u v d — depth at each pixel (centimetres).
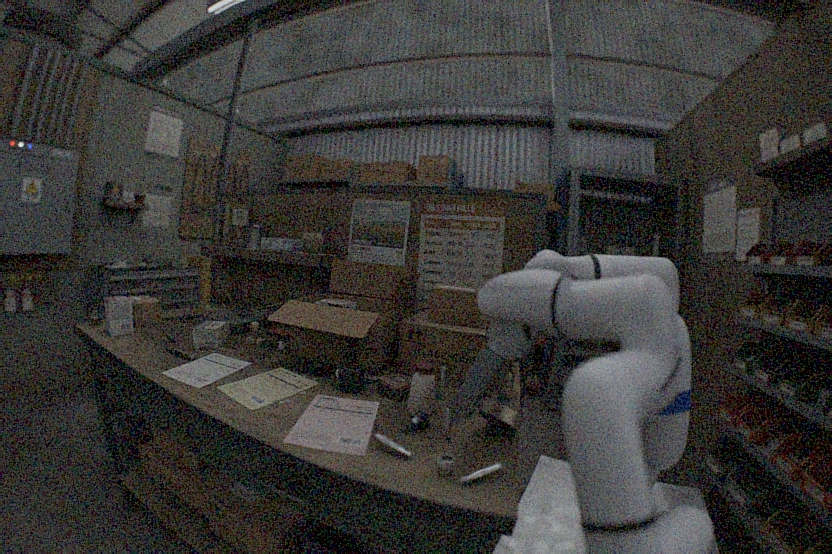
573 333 39.1
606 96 279.5
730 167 136.3
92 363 84.8
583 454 23.8
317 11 375.1
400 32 348.9
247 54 145.2
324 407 65.3
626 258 51.2
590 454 23.1
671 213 225.1
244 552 74.8
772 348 92.4
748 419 88.8
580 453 24.2
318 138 390.1
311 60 393.0
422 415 60.0
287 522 75.2
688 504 48.5
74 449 108.0
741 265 104.7
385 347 93.2
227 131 147.2
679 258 201.4
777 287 94.4
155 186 232.8
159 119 221.7
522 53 294.7
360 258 124.5
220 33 155.3
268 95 417.2
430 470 47.1
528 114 308.0
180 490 88.9
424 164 300.0
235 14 143.9
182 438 65.4
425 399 65.9
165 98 221.6
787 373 70.3
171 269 220.3
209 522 83.8
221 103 444.8
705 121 159.1
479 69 321.4
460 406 50.8
